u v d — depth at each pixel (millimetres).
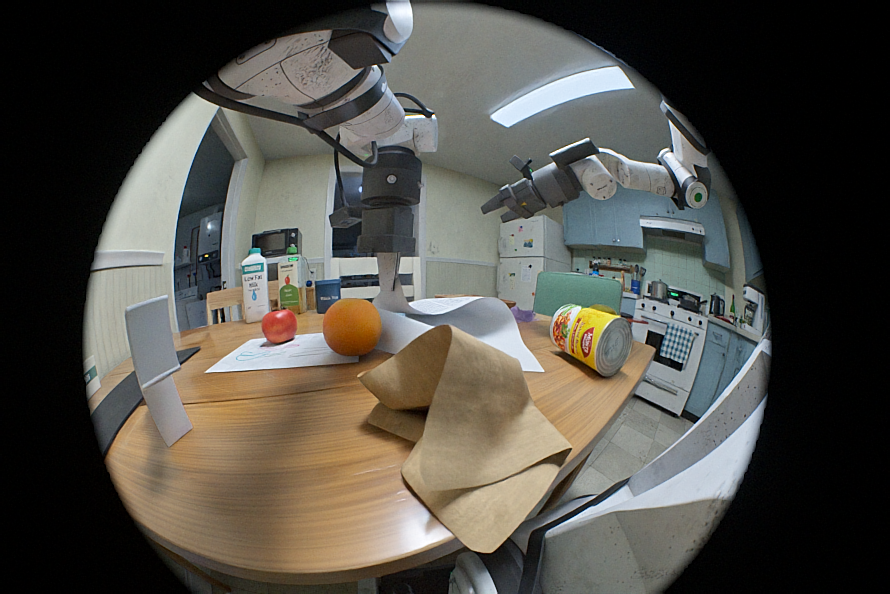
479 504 72
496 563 100
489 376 87
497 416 92
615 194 1234
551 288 829
